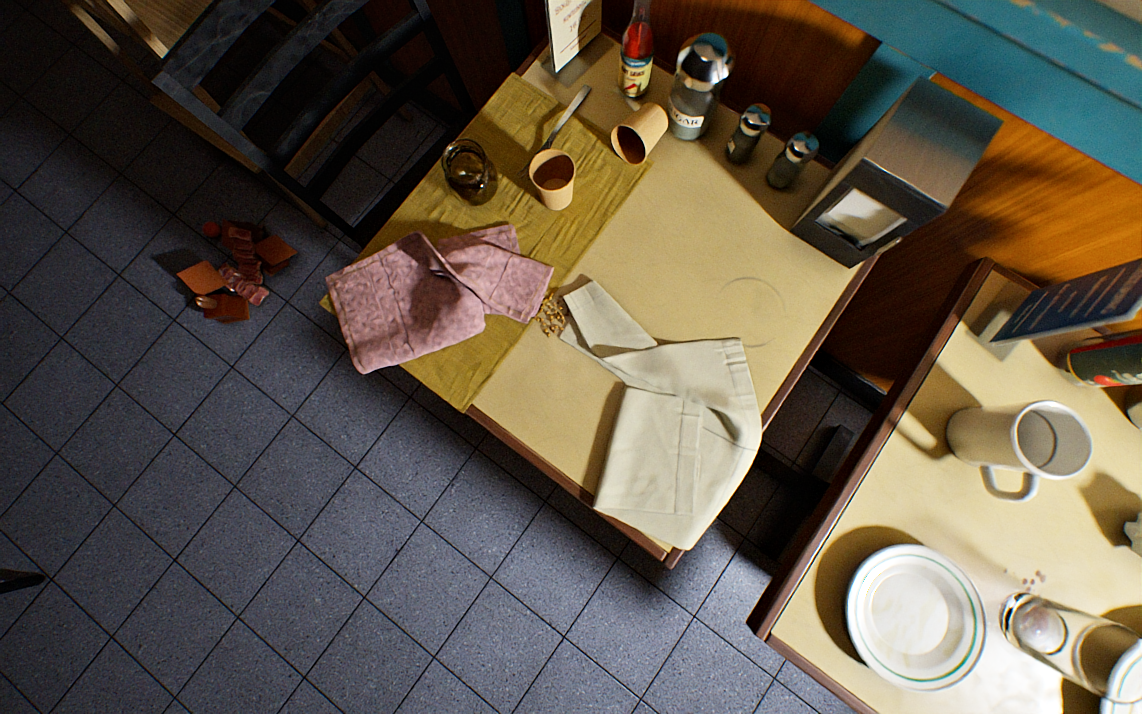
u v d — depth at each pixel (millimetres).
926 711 513
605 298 596
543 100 658
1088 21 376
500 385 591
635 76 605
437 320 578
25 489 1337
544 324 599
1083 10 378
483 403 587
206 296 1344
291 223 1455
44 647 1261
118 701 1232
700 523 553
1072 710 509
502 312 577
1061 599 529
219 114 658
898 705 515
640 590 1240
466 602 1248
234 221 1381
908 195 445
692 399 563
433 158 957
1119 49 371
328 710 1213
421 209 634
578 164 639
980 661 520
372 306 604
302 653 1239
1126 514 542
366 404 1349
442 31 1047
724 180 630
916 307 834
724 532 1259
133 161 1510
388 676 1223
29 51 1596
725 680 1197
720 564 1245
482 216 630
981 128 448
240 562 1284
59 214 1485
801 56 568
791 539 1251
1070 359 554
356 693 1218
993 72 451
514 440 579
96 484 1333
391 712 1208
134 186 1494
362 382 1361
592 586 1246
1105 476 550
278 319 1402
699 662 1206
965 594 517
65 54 1589
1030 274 628
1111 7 379
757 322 594
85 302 1430
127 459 1343
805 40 548
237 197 1476
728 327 595
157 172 1500
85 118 1543
